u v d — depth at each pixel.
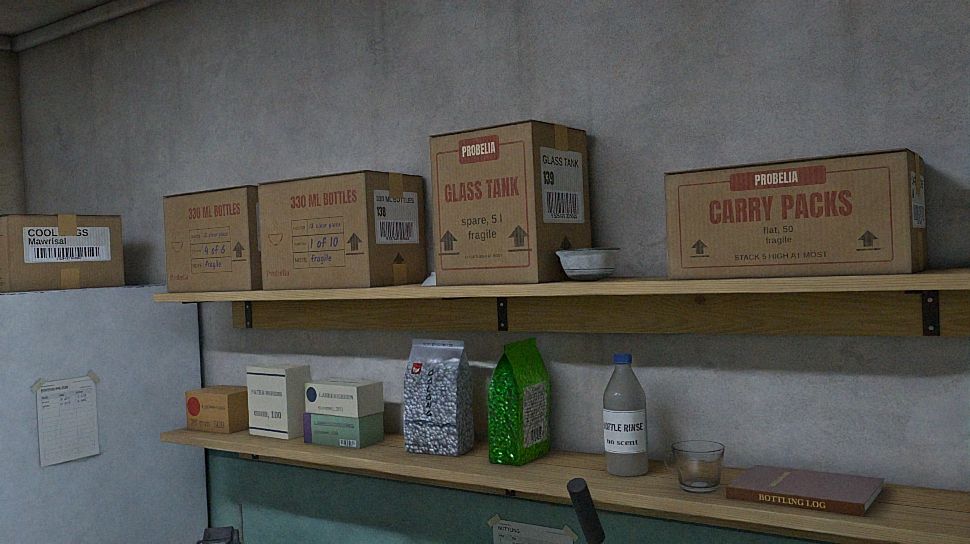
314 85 2.125
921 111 1.359
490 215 1.565
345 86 2.065
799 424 1.483
